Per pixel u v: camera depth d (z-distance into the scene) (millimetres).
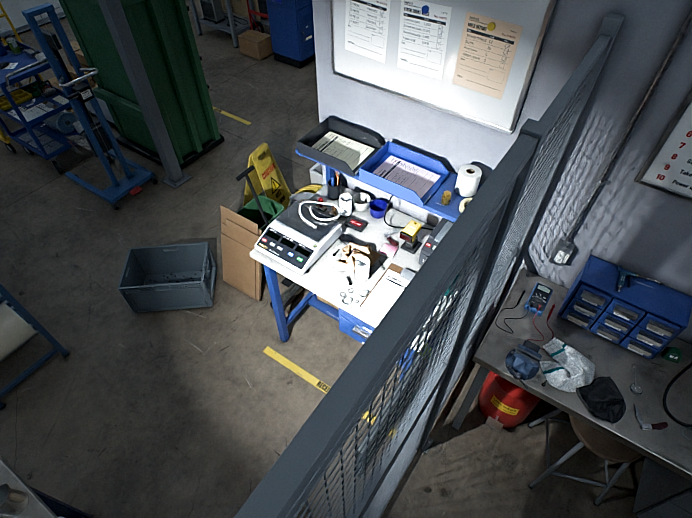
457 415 2514
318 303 3009
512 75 1688
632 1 1363
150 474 2482
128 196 3975
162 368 2897
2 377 2849
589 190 1829
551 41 1558
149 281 3342
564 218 1979
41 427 2646
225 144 4493
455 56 1767
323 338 3050
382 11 1819
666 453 1710
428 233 2431
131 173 3947
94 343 3013
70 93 3230
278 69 5514
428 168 2155
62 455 2544
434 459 2544
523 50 1610
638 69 1466
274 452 2562
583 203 1881
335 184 2592
